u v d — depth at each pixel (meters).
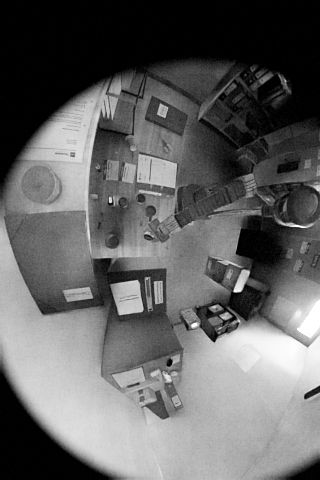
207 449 0.530
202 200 0.370
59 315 0.263
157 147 0.528
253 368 1.583
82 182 0.155
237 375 1.466
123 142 0.402
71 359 0.257
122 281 0.684
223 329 2.161
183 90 0.541
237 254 2.597
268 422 0.752
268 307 2.967
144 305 0.859
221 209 1.922
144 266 0.837
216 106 0.669
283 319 2.554
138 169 0.505
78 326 0.380
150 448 0.443
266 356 1.817
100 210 0.538
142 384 0.665
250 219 2.501
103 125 0.277
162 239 0.534
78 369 0.273
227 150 1.400
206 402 1.056
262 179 1.684
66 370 0.208
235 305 3.198
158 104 0.326
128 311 0.775
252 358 1.784
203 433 0.692
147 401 0.651
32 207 0.101
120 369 0.486
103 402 0.323
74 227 0.183
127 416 0.468
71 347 0.283
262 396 1.105
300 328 2.200
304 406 0.639
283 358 1.736
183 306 2.399
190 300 2.447
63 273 0.198
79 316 0.409
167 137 0.516
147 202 0.696
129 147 0.424
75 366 0.263
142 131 0.416
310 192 0.226
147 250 0.856
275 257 1.806
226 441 0.606
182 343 2.002
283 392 1.107
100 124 0.264
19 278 0.115
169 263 1.806
